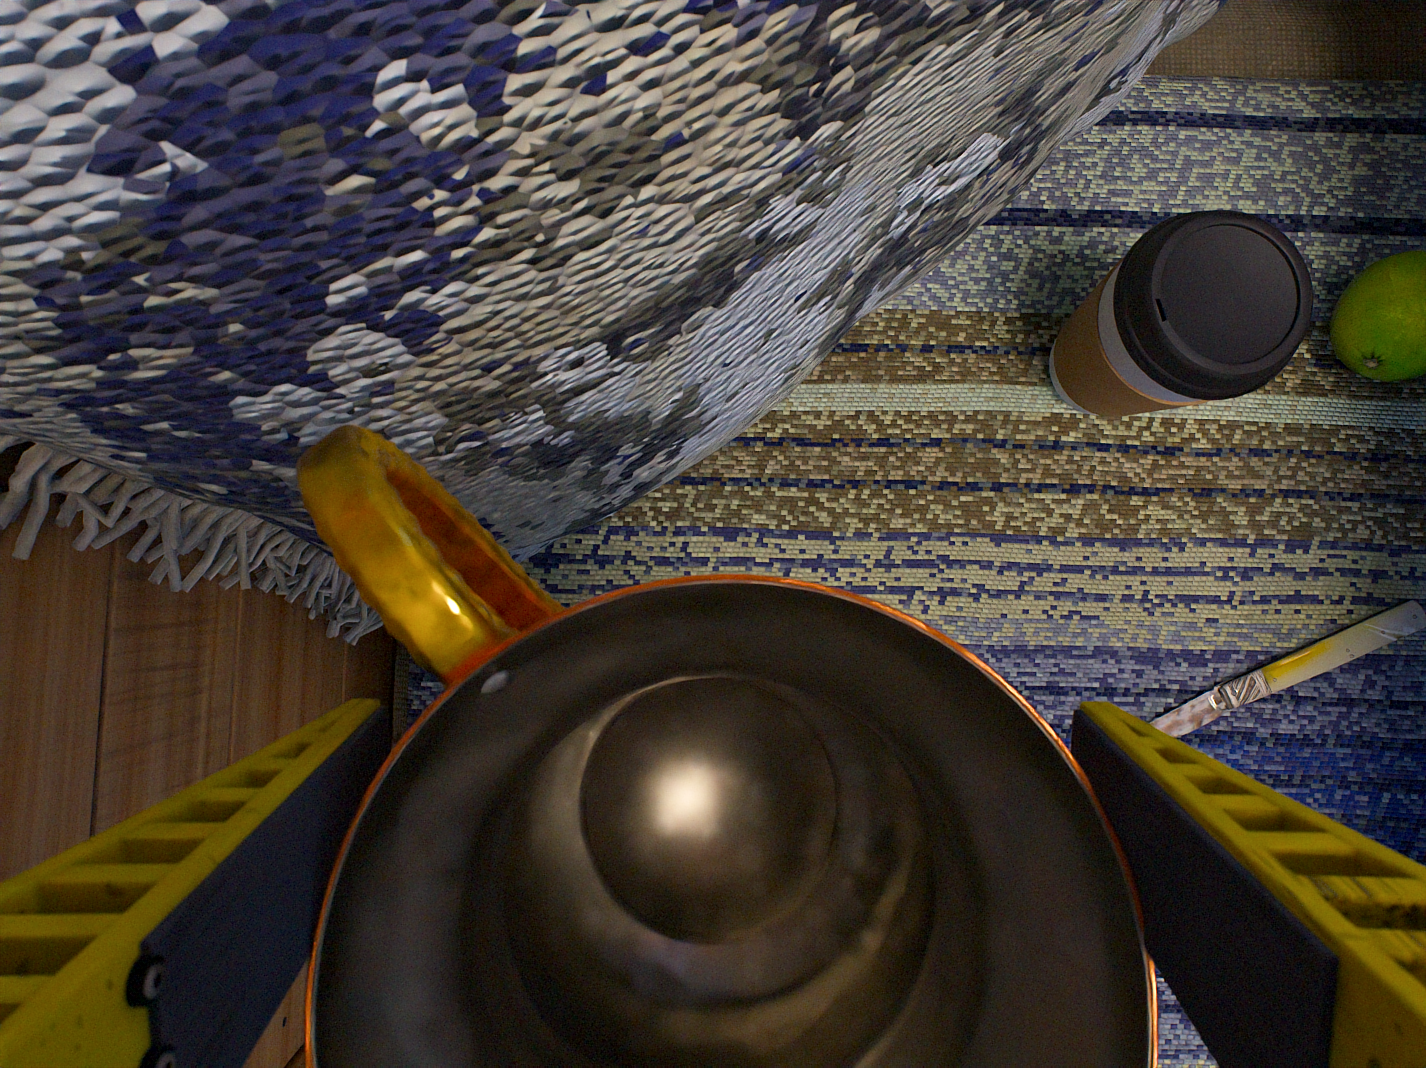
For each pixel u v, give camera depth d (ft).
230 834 0.320
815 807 0.704
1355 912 0.284
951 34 0.611
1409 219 1.480
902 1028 0.502
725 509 1.417
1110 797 0.398
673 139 0.525
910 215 0.919
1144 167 1.478
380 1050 0.394
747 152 0.572
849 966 0.656
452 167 0.458
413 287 0.514
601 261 0.583
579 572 1.410
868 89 0.602
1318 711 1.416
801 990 0.661
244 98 0.380
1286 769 1.409
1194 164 1.480
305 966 1.304
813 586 0.377
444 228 0.486
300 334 0.505
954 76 0.680
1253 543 1.429
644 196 0.551
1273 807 0.338
